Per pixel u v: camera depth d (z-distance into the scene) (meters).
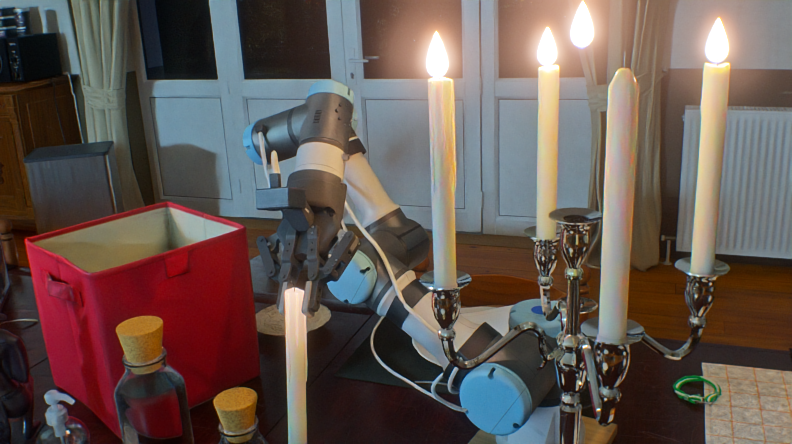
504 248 4.111
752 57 3.441
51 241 1.307
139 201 4.926
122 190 4.744
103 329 1.124
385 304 0.982
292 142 0.982
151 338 0.940
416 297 0.974
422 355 1.343
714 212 0.718
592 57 3.485
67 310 1.217
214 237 1.227
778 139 3.377
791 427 1.102
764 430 1.101
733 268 3.666
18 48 4.450
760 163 3.436
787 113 3.322
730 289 3.432
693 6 3.468
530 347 0.962
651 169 3.665
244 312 1.300
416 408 1.227
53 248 1.311
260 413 1.238
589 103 3.599
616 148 0.571
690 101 3.598
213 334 1.261
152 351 0.948
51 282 1.185
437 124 0.693
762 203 3.485
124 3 4.408
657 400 1.210
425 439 1.143
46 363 1.447
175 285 1.192
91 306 1.122
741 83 3.492
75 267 1.128
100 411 1.217
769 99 3.468
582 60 3.548
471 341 0.935
